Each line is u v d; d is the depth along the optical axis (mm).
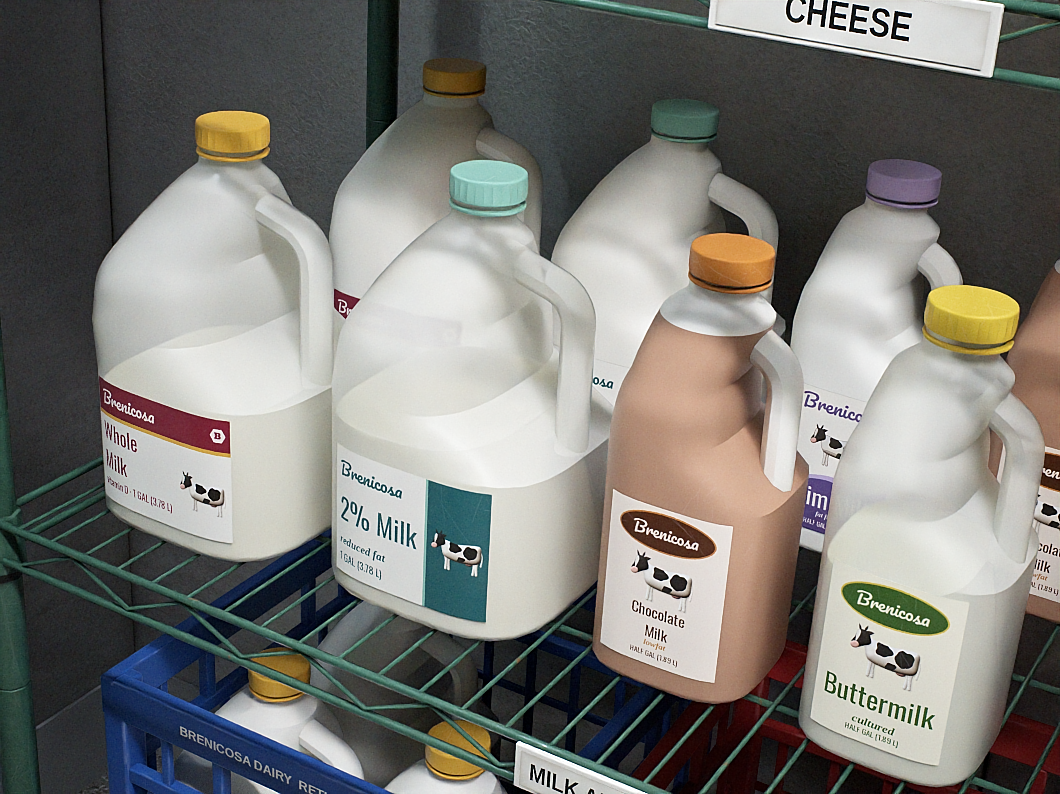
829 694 871
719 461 874
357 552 980
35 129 1502
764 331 866
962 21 634
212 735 1116
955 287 823
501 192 914
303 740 1189
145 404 1009
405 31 1368
